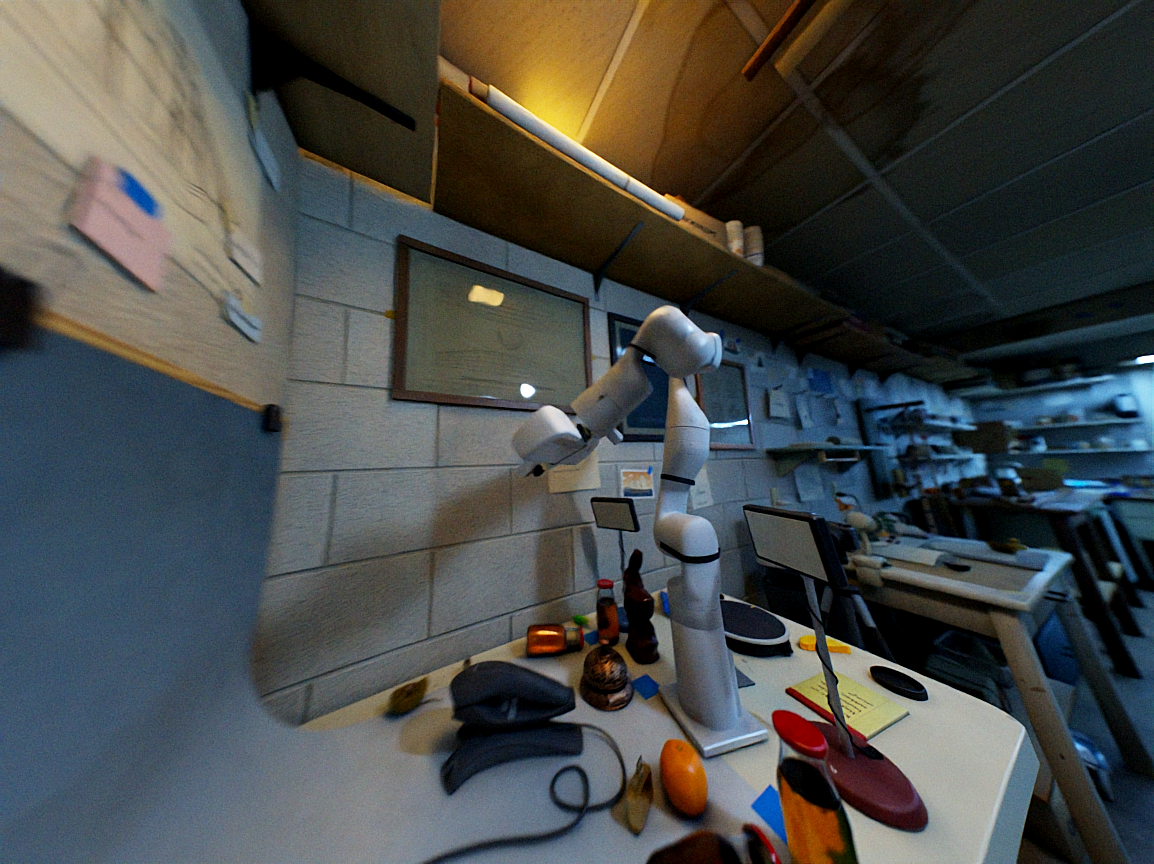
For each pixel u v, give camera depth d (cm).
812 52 91.5
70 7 27.8
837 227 153.8
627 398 39.9
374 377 71.1
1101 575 229.0
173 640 33.5
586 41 85.0
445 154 70.7
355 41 54.7
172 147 35.7
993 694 123.4
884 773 43.2
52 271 24.9
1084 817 92.0
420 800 42.3
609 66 89.6
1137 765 132.4
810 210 142.2
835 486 185.7
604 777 43.4
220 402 37.9
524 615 80.0
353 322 70.9
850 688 58.7
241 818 39.2
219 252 42.2
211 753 40.4
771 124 108.0
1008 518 307.2
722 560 124.3
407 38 54.1
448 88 59.9
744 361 158.7
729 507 132.5
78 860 27.9
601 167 77.3
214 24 45.0
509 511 82.5
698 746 46.6
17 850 23.9
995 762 48.0
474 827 38.9
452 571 72.9
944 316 260.6
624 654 68.9
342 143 68.9
